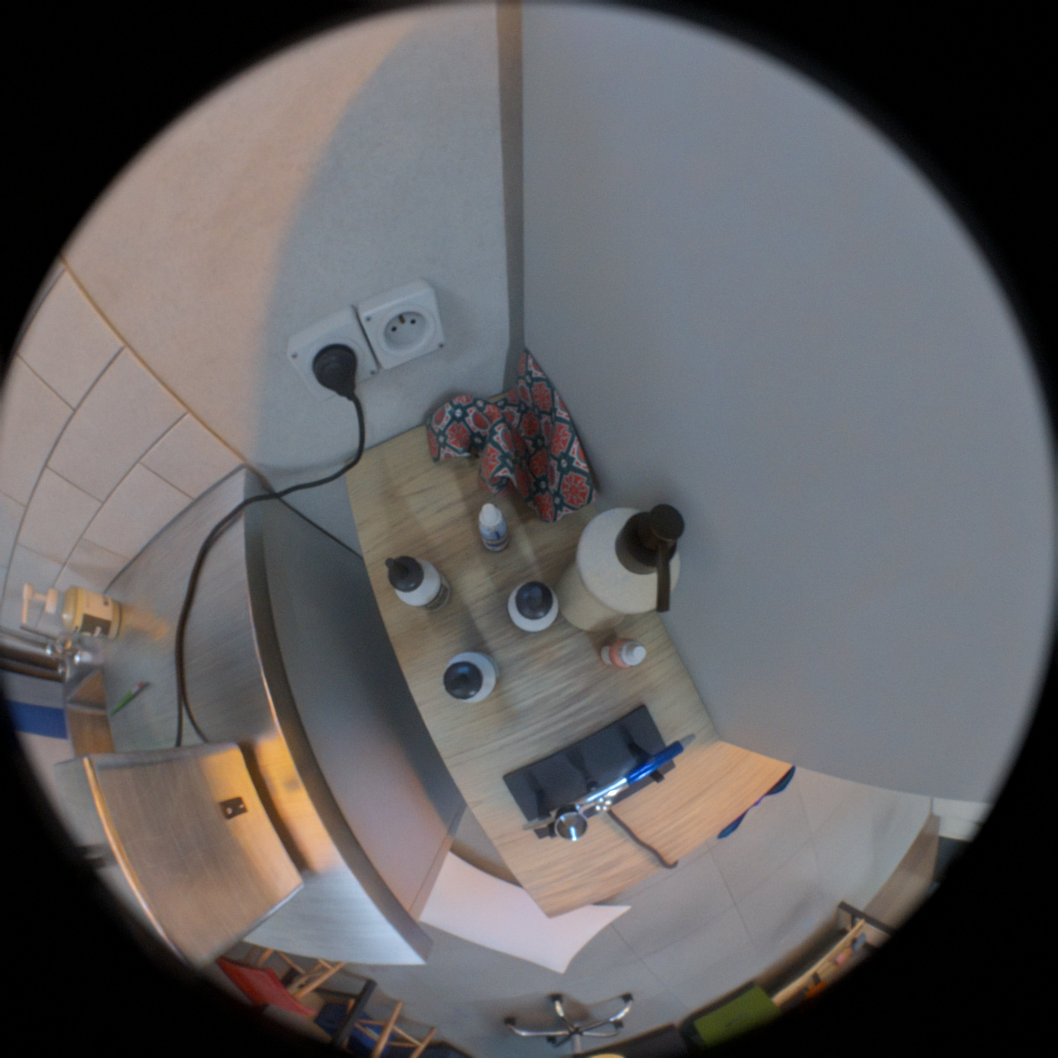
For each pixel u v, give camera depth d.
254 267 0.123
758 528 0.132
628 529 0.153
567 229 0.139
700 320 0.107
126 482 0.159
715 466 0.146
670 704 0.254
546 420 0.320
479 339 0.308
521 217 0.190
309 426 0.292
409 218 0.157
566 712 0.256
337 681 0.311
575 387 0.248
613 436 0.231
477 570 0.305
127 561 0.217
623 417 0.206
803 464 0.093
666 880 0.650
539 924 0.518
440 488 0.339
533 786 0.225
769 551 0.129
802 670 0.122
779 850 0.614
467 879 0.624
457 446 0.315
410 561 0.226
